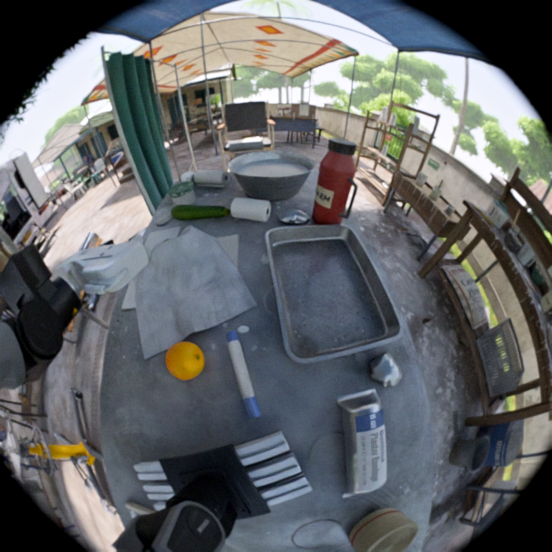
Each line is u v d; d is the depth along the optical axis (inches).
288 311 13.67
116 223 75.98
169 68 69.69
